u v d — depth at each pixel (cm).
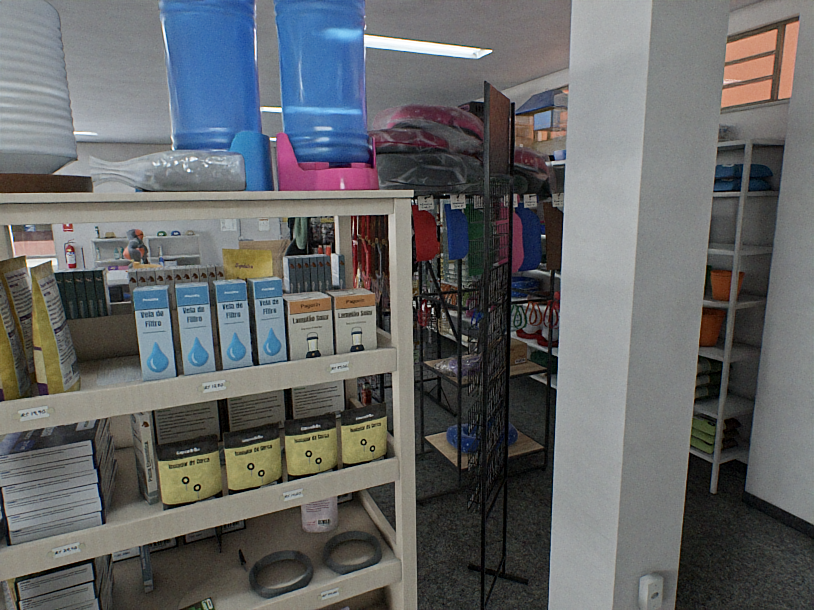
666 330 169.7
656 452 177.8
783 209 277.1
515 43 381.5
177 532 133.3
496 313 213.4
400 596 168.0
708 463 358.2
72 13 307.0
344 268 188.4
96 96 539.0
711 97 160.7
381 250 281.1
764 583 246.6
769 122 309.2
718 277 308.0
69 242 918.4
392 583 180.8
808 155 263.9
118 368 148.7
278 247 687.5
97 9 301.5
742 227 289.1
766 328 290.9
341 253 194.4
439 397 466.7
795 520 285.2
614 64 158.8
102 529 125.7
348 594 157.8
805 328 272.7
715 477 317.3
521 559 266.0
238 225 1041.3
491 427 216.5
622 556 179.4
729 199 335.6
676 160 158.9
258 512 141.5
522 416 441.1
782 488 291.1
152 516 130.4
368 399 401.9
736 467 347.1
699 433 329.8
